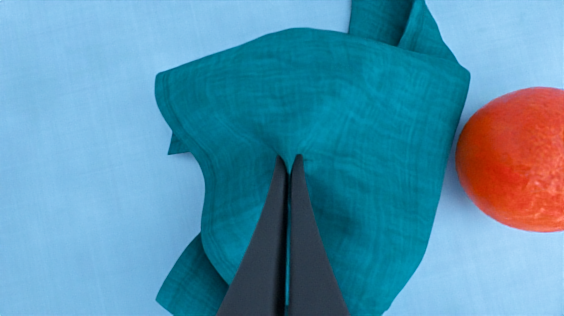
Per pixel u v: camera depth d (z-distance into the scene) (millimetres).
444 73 145
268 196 96
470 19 171
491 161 127
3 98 167
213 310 135
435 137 147
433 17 171
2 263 161
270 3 171
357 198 120
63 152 165
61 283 161
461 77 149
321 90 115
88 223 163
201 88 128
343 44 131
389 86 136
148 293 161
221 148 136
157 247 162
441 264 163
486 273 162
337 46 130
